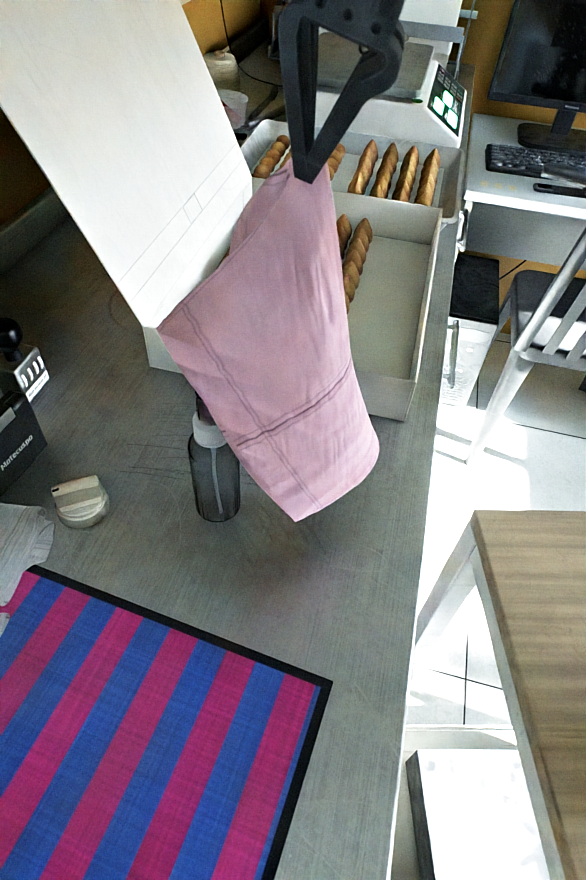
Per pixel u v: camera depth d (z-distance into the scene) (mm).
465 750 969
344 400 391
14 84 479
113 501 528
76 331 695
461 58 1585
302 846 359
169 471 556
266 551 501
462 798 921
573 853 351
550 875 374
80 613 450
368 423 444
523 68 1420
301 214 302
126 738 392
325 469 431
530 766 406
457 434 1816
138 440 581
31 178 831
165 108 677
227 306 337
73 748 386
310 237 308
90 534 503
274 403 375
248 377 361
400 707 419
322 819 369
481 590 505
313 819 369
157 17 677
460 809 911
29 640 434
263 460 408
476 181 1333
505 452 1774
